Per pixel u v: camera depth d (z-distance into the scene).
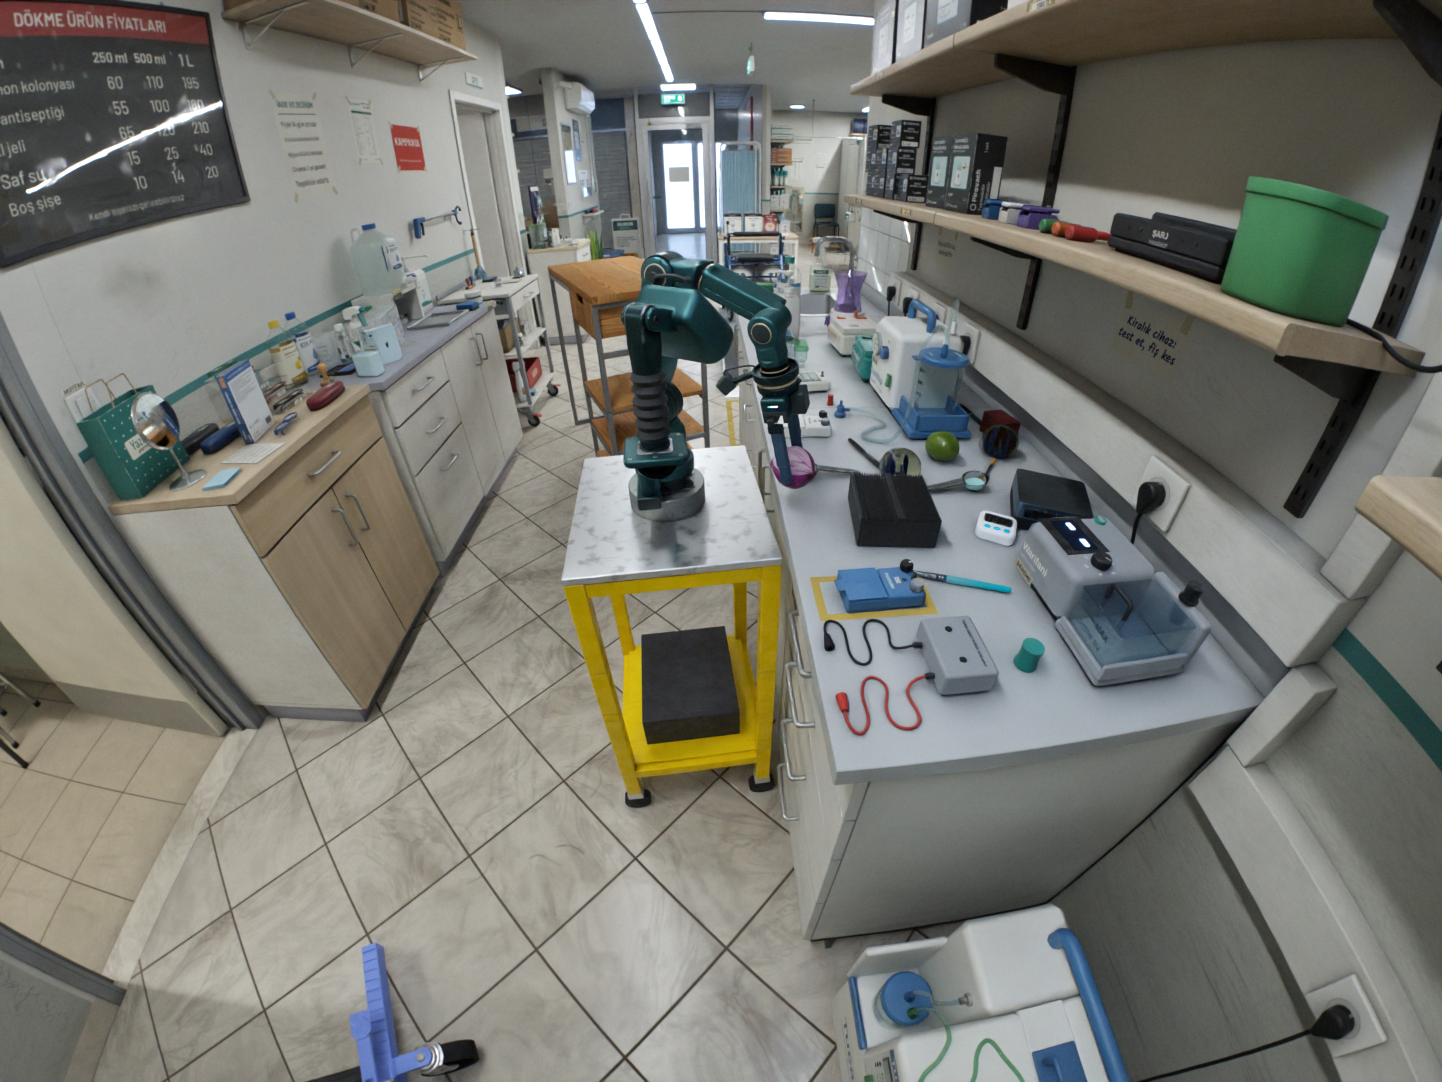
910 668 0.642
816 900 0.846
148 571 1.131
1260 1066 0.452
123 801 1.201
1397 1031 0.274
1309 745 0.501
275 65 1.382
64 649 1.198
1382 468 0.415
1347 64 0.342
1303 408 0.511
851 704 0.602
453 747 1.499
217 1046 0.765
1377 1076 0.271
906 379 1.188
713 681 1.330
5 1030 0.445
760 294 0.735
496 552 2.274
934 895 0.885
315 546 1.313
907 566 0.740
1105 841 0.818
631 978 1.030
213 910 1.017
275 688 1.423
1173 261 0.506
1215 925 0.601
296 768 1.395
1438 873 0.309
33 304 0.748
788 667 0.928
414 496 1.890
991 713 0.584
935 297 1.471
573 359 4.426
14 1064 0.424
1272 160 0.483
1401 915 0.337
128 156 0.918
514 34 3.325
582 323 2.275
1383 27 0.262
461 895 1.155
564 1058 0.889
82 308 0.885
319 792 1.340
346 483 1.459
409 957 1.022
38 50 0.557
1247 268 0.372
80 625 1.124
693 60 4.801
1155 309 0.744
